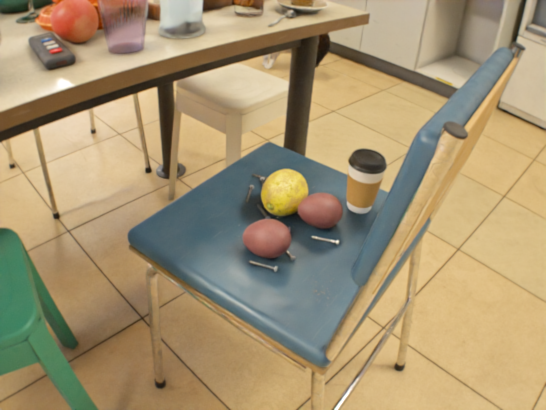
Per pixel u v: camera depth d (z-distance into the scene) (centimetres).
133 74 62.6
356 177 75.5
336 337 53.8
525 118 232.8
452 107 39.8
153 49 68.6
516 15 213.8
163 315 118.5
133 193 160.6
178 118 140.3
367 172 73.8
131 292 124.0
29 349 63.4
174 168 151.3
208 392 101.2
